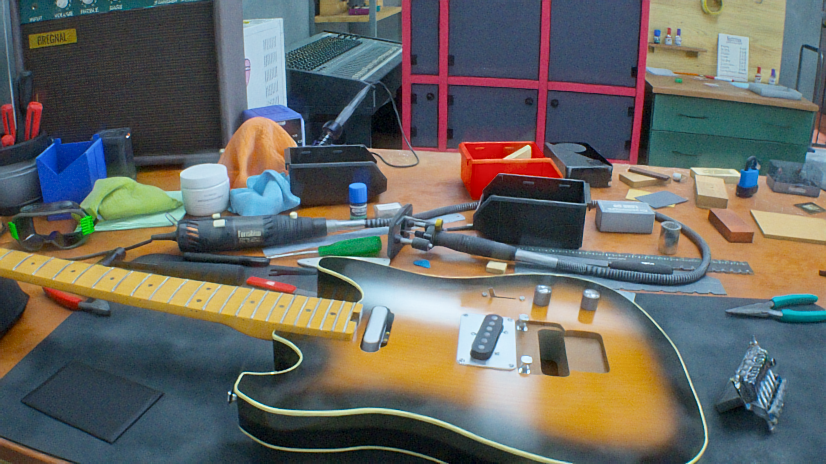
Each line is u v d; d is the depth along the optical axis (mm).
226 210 1066
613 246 926
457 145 2389
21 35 1142
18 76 1163
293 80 2417
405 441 503
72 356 649
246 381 512
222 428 557
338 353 562
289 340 574
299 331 585
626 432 474
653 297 775
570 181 978
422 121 2378
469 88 2296
